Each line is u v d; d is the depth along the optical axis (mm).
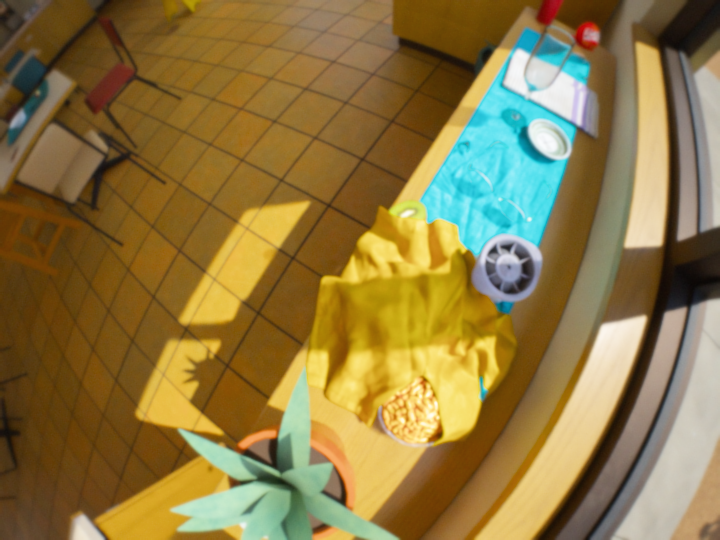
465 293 412
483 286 342
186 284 1342
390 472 379
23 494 1080
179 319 1309
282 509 246
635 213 298
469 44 1281
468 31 1199
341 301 398
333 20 1694
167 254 1384
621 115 435
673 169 303
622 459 218
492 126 478
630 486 202
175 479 697
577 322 355
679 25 302
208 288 1332
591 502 211
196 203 1430
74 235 1487
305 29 1688
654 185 304
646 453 209
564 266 421
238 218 1390
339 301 405
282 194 1399
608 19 692
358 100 1493
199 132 1537
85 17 2248
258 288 1314
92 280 1401
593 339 278
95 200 1496
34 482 1112
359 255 441
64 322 1360
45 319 1380
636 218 296
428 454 381
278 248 1347
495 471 327
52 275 1444
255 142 1479
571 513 216
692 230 263
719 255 183
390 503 367
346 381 385
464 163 464
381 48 1587
